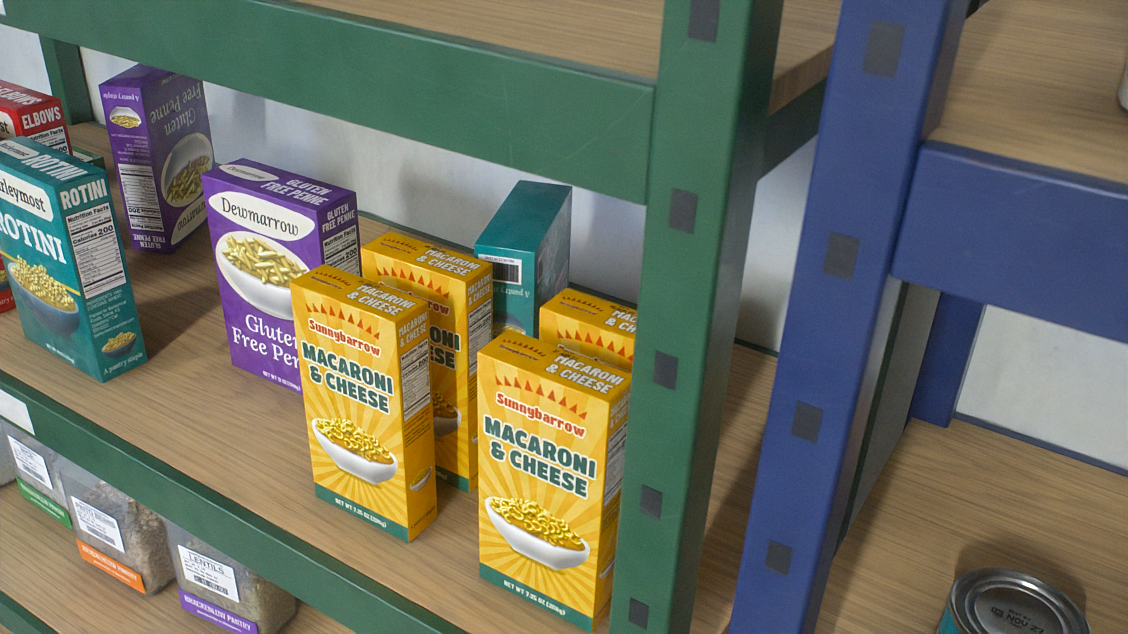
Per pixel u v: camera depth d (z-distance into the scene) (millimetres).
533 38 423
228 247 792
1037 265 318
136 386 831
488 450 596
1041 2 538
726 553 687
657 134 373
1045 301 321
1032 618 601
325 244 739
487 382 570
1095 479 776
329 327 624
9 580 1128
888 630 632
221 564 1010
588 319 600
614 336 589
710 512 723
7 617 1107
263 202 745
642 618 497
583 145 396
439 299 655
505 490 604
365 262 676
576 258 1020
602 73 380
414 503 672
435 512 701
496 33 428
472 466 722
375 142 1108
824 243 354
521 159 416
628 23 453
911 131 320
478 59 406
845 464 399
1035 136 338
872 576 673
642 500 461
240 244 782
